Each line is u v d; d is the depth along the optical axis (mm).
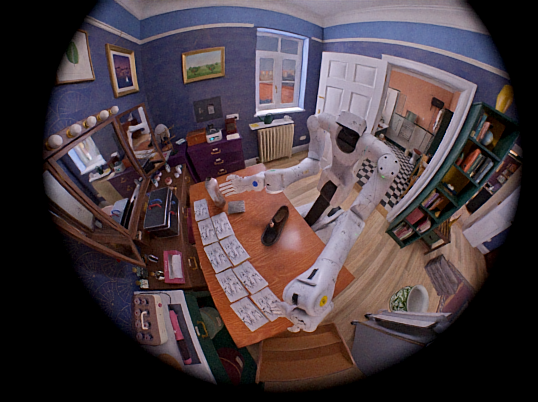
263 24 1079
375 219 1414
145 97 812
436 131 1205
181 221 652
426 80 1654
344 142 546
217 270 404
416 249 778
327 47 1564
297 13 1080
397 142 3390
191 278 368
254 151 2245
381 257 907
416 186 943
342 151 572
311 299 127
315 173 730
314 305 116
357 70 1202
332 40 1398
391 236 1101
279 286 396
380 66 939
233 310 244
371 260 917
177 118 1262
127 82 427
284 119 2045
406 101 2628
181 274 325
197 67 1059
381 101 1205
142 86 705
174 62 850
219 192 719
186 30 674
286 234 667
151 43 506
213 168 1509
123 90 400
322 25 1343
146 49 507
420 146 2532
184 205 840
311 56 1696
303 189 1958
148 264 278
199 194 839
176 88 1054
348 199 1779
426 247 651
